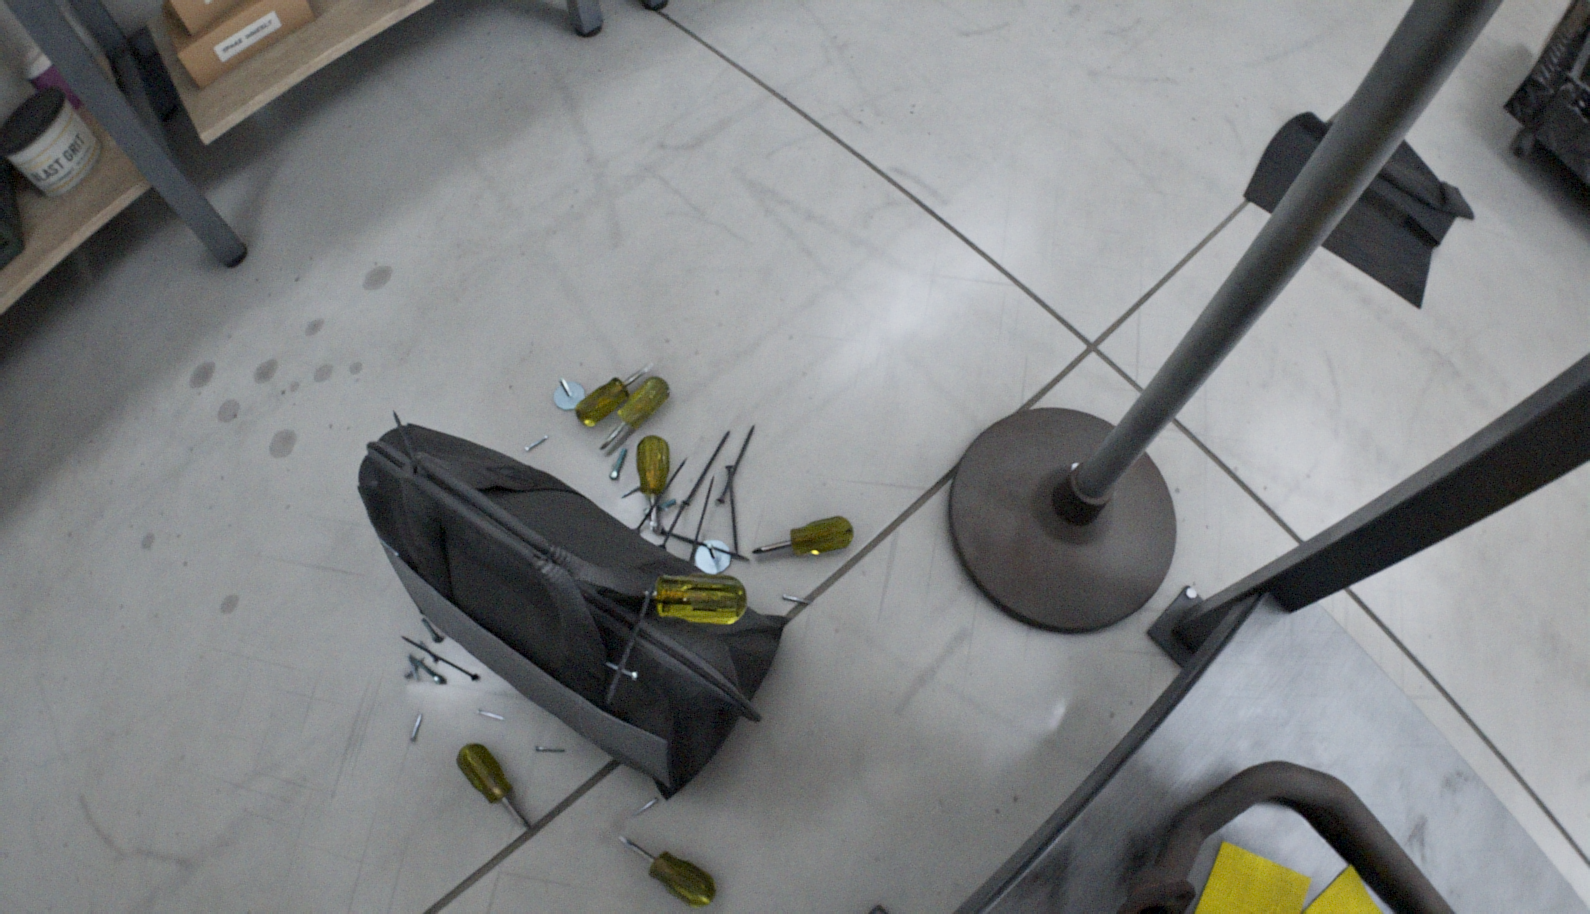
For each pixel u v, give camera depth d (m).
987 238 1.022
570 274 0.996
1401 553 0.479
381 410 0.919
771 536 0.860
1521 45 1.323
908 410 0.921
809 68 1.153
